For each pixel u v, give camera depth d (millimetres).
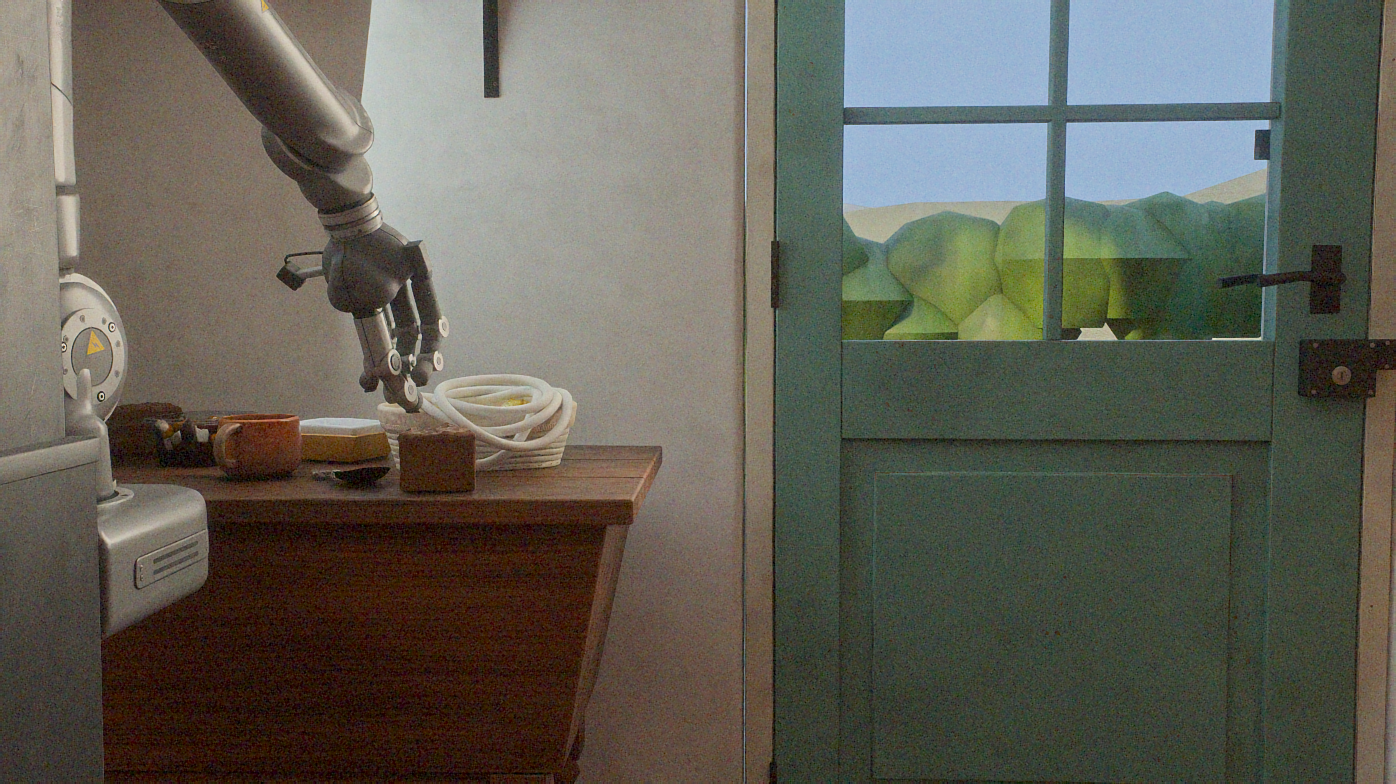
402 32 1851
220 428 1416
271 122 1144
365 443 1601
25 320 740
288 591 1362
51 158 767
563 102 1850
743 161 1857
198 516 936
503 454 1471
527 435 1487
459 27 1848
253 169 1873
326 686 1392
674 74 1841
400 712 1397
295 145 1168
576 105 1849
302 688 1393
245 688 1396
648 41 1839
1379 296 1830
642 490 1426
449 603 1360
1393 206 1821
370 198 1249
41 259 756
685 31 1836
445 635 1370
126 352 924
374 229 1243
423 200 1867
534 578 1348
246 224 1879
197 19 1041
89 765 785
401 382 1293
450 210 1867
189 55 1865
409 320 1325
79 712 772
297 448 1467
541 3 1841
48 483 736
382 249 1241
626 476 1472
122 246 1889
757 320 1865
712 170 1848
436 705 1393
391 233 1252
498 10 1844
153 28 1864
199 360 1896
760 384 1872
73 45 1870
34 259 749
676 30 1836
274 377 1894
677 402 1874
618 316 1869
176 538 900
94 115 1876
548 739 1400
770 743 1909
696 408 1874
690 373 1870
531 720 1394
